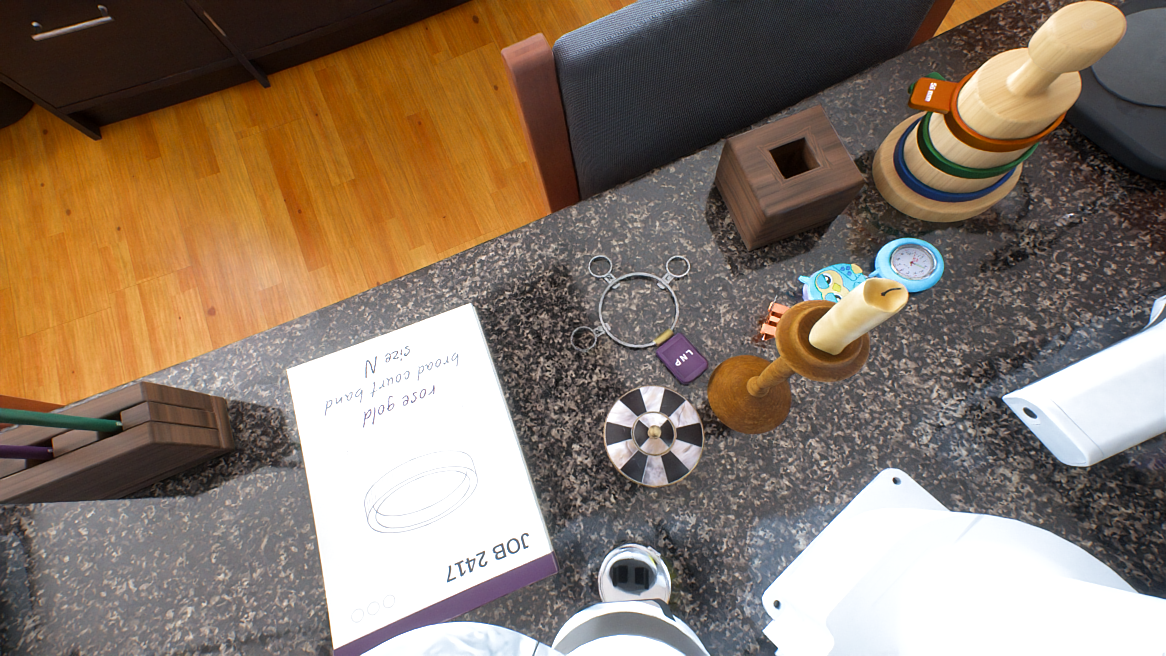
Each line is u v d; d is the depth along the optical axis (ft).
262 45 4.439
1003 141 1.084
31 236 4.410
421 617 1.051
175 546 1.169
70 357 4.072
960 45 1.413
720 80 1.375
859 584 0.831
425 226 4.232
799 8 1.292
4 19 3.810
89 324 4.146
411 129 4.532
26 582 1.172
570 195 1.564
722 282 1.266
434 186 4.343
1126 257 1.214
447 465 1.140
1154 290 1.188
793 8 1.284
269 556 1.147
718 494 1.116
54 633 1.138
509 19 4.817
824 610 0.837
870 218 1.288
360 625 1.058
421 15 4.839
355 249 4.209
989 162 1.136
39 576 1.174
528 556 1.071
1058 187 1.275
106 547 1.180
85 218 4.437
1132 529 1.056
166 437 1.062
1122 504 1.070
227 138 4.610
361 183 4.397
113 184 4.524
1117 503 1.070
